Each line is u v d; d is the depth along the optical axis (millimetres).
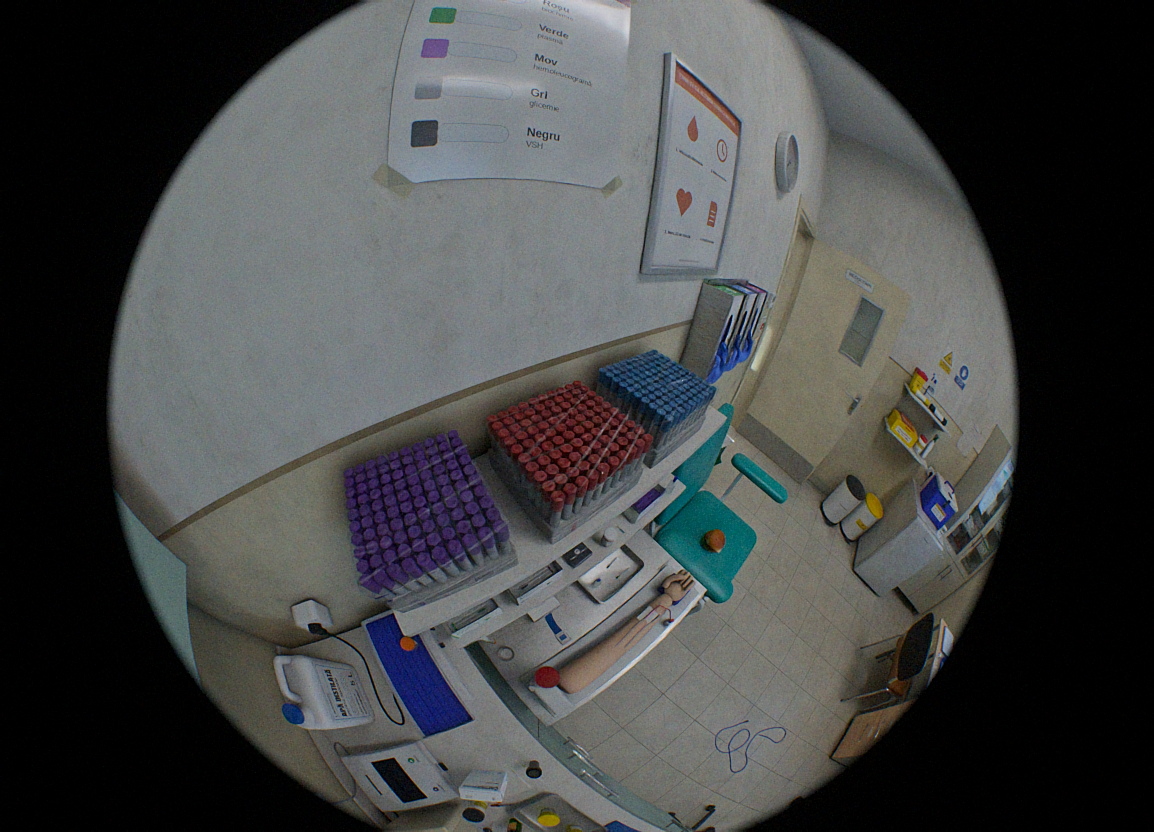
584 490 313
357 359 252
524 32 98
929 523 658
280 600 290
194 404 112
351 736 211
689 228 450
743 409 2513
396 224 202
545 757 308
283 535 264
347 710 233
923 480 943
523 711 611
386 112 116
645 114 248
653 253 424
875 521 1277
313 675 232
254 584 232
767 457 2354
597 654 569
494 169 220
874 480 1460
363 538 228
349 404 270
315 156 103
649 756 616
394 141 143
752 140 386
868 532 1374
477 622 420
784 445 2156
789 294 1719
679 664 1071
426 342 299
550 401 413
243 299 127
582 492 315
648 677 1028
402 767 174
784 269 1029
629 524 667
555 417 387
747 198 519
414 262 238
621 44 139
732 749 522
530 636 686
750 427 2449
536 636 688
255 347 159
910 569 712
